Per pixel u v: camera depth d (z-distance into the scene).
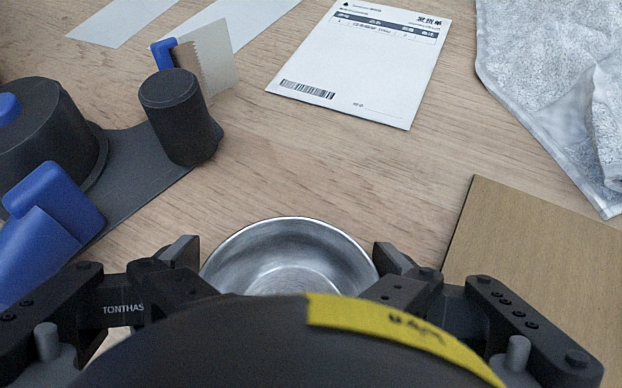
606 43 0.232
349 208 0.199
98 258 0.187
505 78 0.244
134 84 0.271
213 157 0.225
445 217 0.194
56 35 0.326
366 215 0.196
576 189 0.201
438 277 0.121
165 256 0.129
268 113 0.246
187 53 0.212
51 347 0.074
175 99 0.177
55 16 0.351
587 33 0.234
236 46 0.293
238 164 0.221
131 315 0.114
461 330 0.117
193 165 0.219
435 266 0.178
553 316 0.152
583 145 0.214
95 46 0.308
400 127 0.231
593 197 0.192
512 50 0.241
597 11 0.236
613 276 0.160
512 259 0.169
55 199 0.160
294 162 0.220
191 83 0.184
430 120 0.236
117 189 0.210
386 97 0.250
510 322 0.090
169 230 0.195
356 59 0.277
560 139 0.218
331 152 0.223
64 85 0.277
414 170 0.213
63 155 0.193
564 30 0.231
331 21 0.310
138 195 0.207
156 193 0.208
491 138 0.226
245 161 0.222
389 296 0.092
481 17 0.302
